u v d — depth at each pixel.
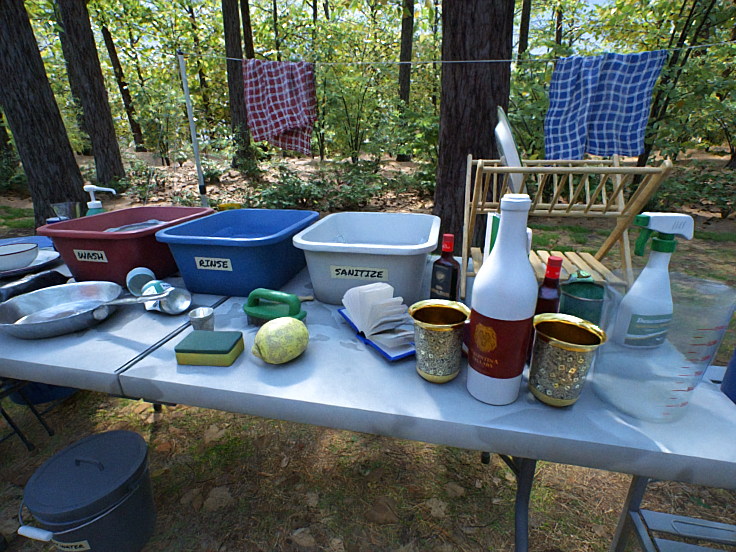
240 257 0.833
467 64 3.107
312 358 0.634
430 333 0.522
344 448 1.402
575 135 1.483
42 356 0.649
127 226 1.187
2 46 3.800
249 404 0.557
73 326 0.717
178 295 0.800
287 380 0.577
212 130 13.928
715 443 0.450
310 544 1.067
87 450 1.060
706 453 0.436
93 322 0.748
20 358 0.645
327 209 6.275
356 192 6.120
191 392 0.575
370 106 9.786
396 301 0.639
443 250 0.712
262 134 1.772
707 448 0.443
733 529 0.882
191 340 0.632
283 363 0.621
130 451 1.055
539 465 1.321
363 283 0.795
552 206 0.781
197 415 1.577
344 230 1.087
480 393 0.520
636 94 1.410
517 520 0.733
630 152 1.479
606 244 0.870
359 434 1.465
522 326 0.471
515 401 0.525
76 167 4.466
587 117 1.441
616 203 0.860
